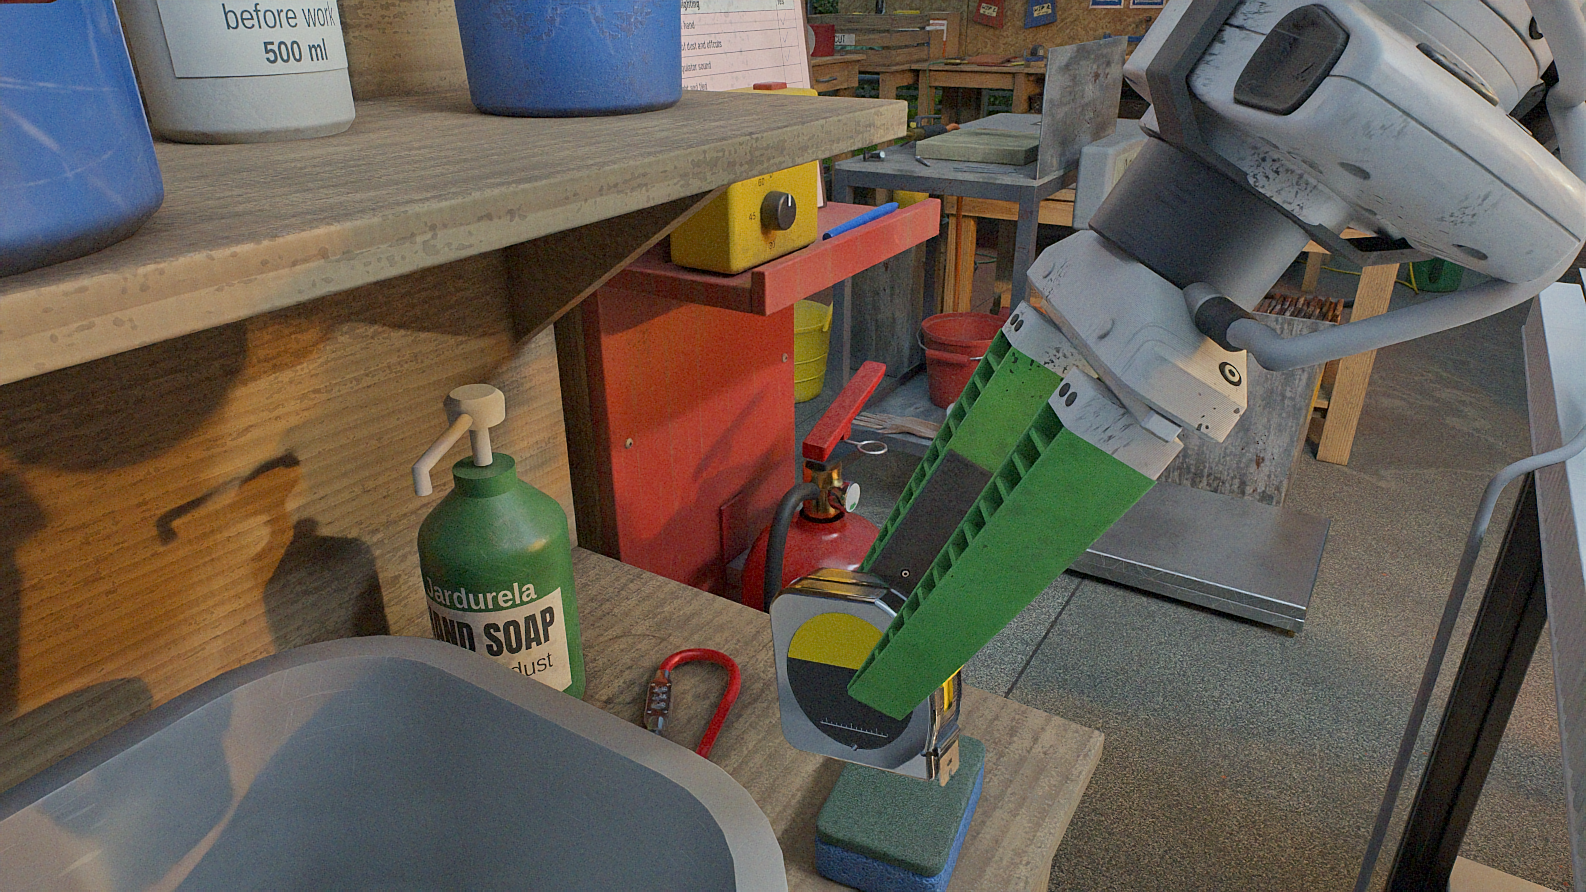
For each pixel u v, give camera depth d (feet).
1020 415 1.105
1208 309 0.818
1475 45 0.743
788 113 1.521
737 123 1.416
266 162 1.134
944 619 0.985
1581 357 2.229
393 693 1.535
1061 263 1.047
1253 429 7.256
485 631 1.803
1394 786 2.075
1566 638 1.439
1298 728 5.408
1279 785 5.027
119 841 1.341
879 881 1.566
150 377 1.595
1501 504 7.686
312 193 0.957
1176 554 6.548
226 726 1.450
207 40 1.209
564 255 2.069
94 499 1.565
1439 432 8.910
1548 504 1.837
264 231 0.807
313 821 1.545
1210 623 6.295
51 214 0.675
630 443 2.541
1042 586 0.953
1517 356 10.671
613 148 1.207
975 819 1.731
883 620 1.081
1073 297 0.974
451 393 1.748
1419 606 6.449
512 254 2.151
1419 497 7.800
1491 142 0.634
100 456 1.558
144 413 1.600
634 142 1.253
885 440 7.144
